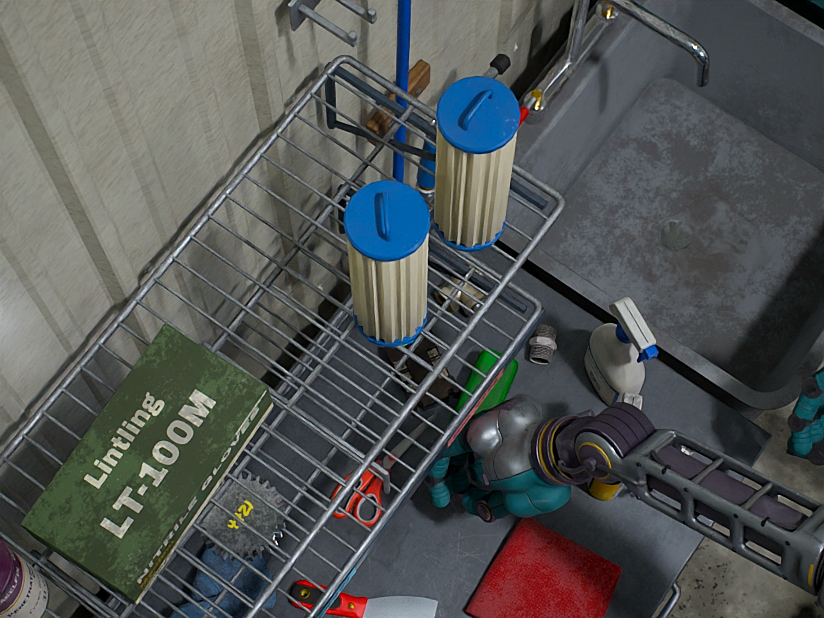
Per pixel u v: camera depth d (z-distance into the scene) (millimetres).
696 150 2865
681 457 1818
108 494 1541
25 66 1237
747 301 2765
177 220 1751
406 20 1784
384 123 2063
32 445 1765
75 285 1617
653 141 2870
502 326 2413
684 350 2401
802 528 1699
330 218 2226
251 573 2248
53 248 1521
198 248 1858
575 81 2551
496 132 1471
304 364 2002
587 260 2790
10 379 1615
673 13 2735
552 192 1725
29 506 1879
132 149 1535
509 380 2322
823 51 2591
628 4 2285
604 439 1844
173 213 1725
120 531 1529
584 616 2241
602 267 2786
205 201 1789
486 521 2121
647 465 1807
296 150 1950
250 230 1978
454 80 2369
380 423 2359
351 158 2160
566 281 2438
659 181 2843
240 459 2285
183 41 1495
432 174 1731
